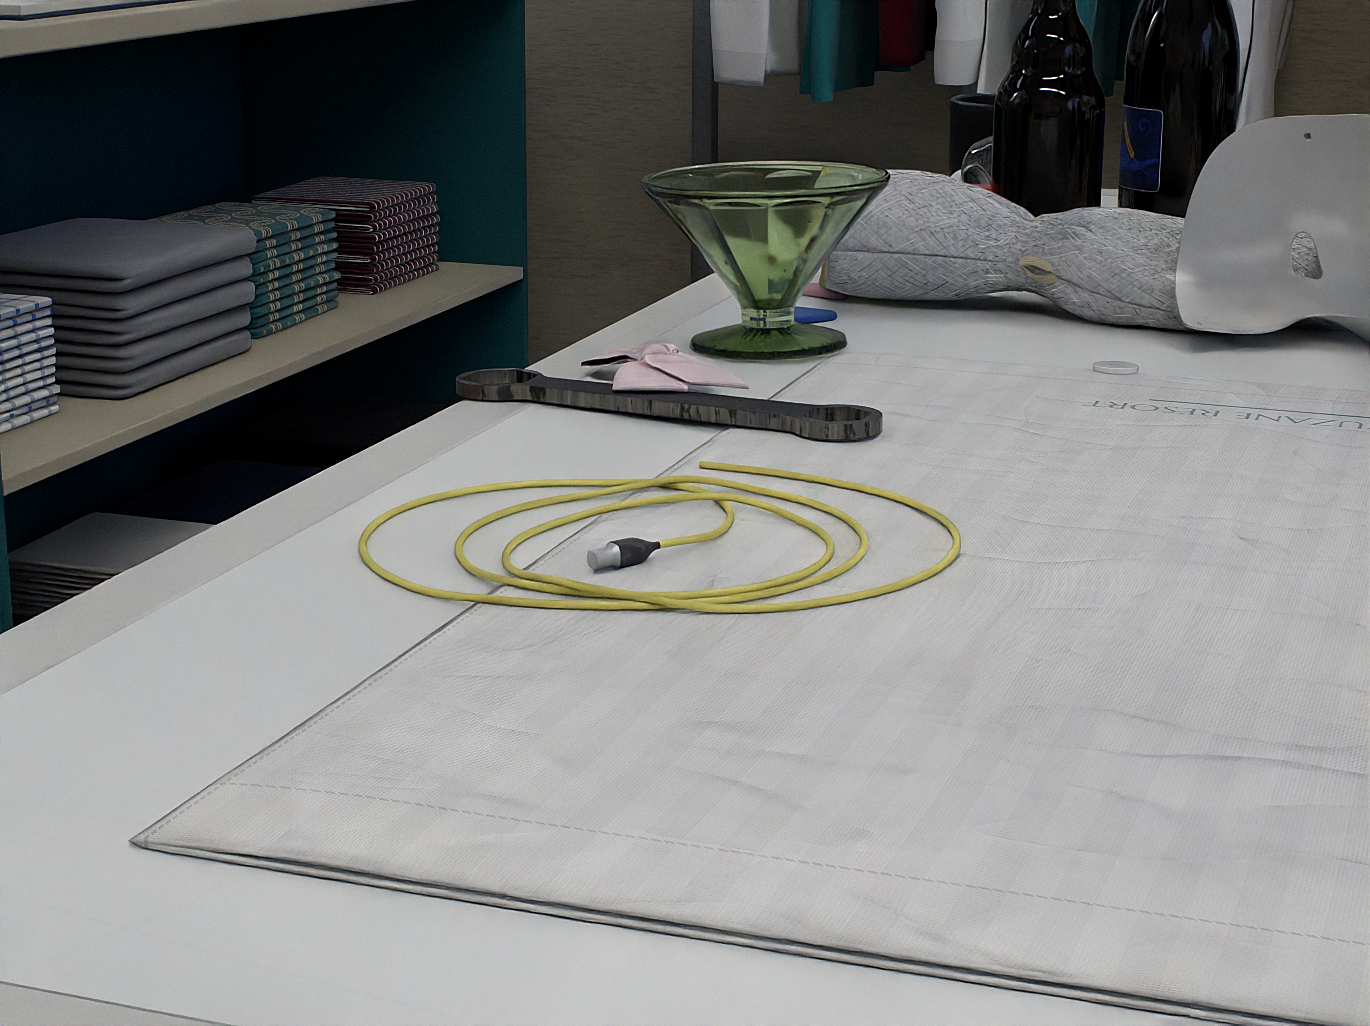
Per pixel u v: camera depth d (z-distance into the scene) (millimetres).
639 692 819
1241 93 3174
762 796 730
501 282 3595
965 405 1235
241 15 2785
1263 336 1432
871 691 821
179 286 2863
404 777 738
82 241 2896
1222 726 790
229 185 3742
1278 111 3614
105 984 617
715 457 1132
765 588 929
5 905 662
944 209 1485
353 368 3810
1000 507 1047
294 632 890
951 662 850
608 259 4037
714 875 669
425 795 724
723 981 621
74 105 3323
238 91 3740
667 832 699
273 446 3505
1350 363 1360
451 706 804
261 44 3720
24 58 3203
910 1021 601
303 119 3728
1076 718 797
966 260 1475
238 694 826
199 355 2929
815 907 650
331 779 737
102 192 3410
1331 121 1426
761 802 725
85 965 627
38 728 793
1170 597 925
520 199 3641
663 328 1440
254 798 723
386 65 3659
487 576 947
